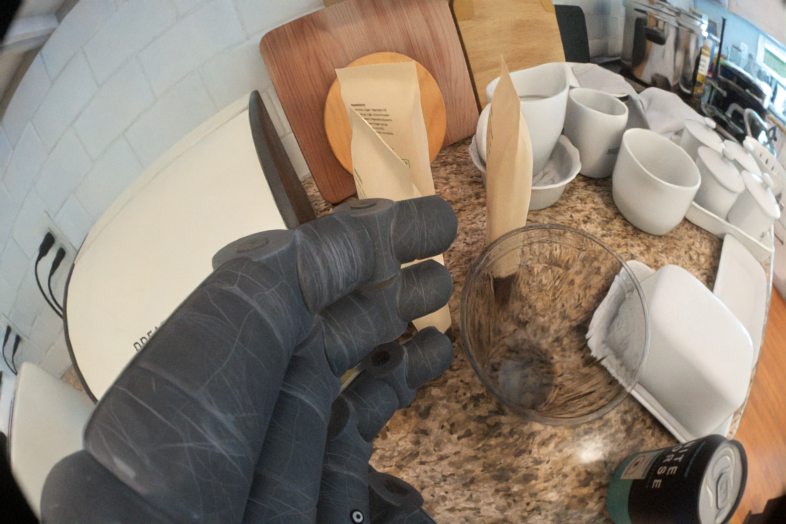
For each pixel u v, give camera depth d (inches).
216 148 7.44
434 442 6.87
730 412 2.64
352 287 2.18
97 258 6.10
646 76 16.15
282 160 9.45
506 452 6.20
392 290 2.88
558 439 5.97
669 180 9.20
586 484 4.81
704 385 3.55
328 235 1.99
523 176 4.96
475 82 14.69
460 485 5.89
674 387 4.54
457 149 15.54
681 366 4.28
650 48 14.02
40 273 7.04
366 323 2.62
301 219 7.69
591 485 4.73
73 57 4.18
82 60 4.76
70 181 7.35
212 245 6.66
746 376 2.57
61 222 7.70
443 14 12.10
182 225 6.54
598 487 4.60
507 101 5.03
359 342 2.53
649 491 2.65
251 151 7.26
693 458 2.03
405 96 6.85
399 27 11.67
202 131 8.62
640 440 4.90
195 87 10.33
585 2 17.36
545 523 4.49
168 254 6.37
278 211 7.10
